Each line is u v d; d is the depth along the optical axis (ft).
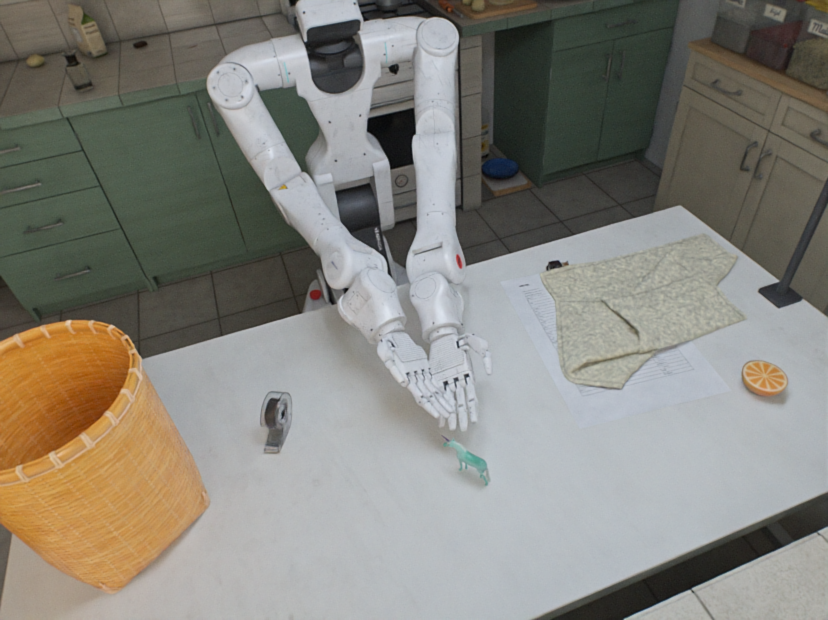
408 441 3.435
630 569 2.818
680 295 4.094
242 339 4.154
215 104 4.109
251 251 9.150
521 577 2.825
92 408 3.169
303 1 3.926
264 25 8.334
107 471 2.450
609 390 3.605
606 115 9.616
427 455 3.357
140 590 2.905
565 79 8.928
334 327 4.179
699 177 7.900
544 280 4.357
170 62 7.488
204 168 7.864
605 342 3.774
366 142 4.791
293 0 8.680
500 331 4.038
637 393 3.574
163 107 7.215
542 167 9.845
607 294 4.214
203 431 3.589
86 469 2.368
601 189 10.032
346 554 2.967
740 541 5.512
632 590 5.260
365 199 5.222
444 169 4.036
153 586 2.915
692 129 7.773
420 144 4.151
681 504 3.039
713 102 7.276
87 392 3.095
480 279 4.453
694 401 3.503
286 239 8.987
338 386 3.778
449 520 3.062
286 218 4.222
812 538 2.564
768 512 2.976
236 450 3.471
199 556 3.012
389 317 3.369
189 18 8.364
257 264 9.152
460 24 7.792
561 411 3.516
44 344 2.834
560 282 4.343
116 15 8.043
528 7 8.048
